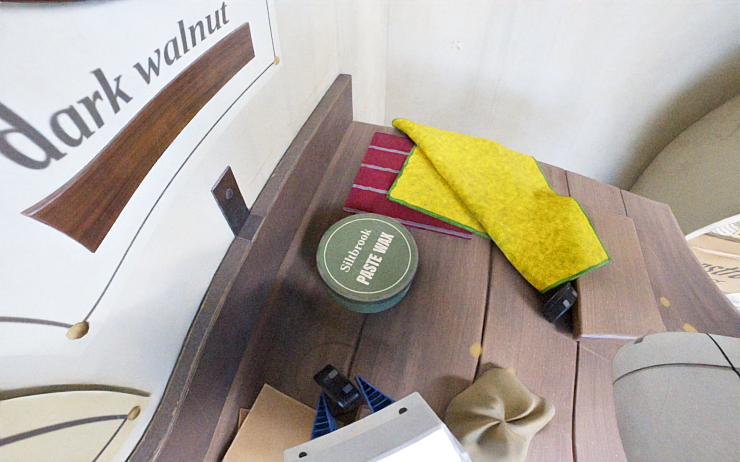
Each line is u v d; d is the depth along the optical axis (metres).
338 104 0.454
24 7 0.099
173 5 0.144
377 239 0.361
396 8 0.667
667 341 0.127
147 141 0.157
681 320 0.334
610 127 0.721
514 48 0.663
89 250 0.129
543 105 0.761
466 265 0.391
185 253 0.232
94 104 0.119
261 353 0.323
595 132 0.756
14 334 0.113
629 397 0.134
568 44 0.595
